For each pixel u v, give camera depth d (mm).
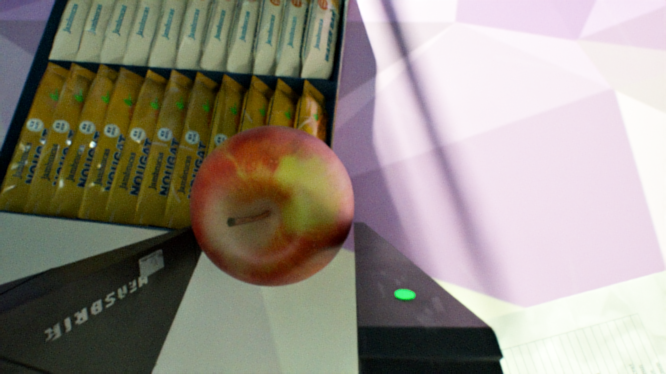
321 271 237
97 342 88
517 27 278
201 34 254
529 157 250
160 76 252
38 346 72
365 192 249
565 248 233
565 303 224
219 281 238
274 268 121
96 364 87
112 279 94
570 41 272
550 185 244
